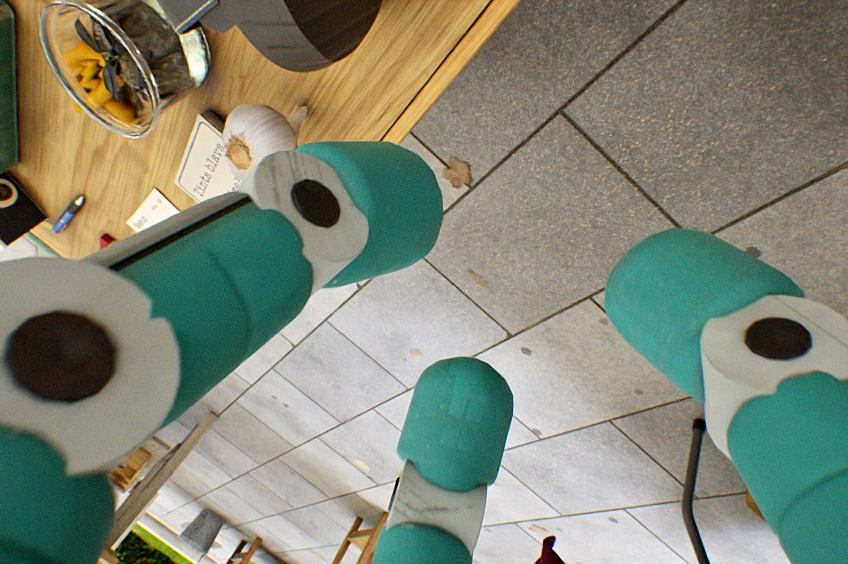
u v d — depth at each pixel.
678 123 1.072
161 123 0.528
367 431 2.523
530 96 1.162
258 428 3.089
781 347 0.055
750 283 0.062
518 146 1.253
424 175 0.072
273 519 4.199
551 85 1.128
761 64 0.951
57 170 0.670
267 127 0.380
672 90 1.038
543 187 1.292
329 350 2.197
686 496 1.416
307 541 4.191
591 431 1.815
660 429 1.665
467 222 1.459
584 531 2.266
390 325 1.909
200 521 4.799
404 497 0.088
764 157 1.046
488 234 1.456
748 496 1.348
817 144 0.994
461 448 0.089
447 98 1.248
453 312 1.721
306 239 0.056
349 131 0.436
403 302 1.795
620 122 1.118
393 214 0.066
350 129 0.434
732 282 0.062
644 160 1.148
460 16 0.340
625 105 1.092
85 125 0.584
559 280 1.455
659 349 0.067
